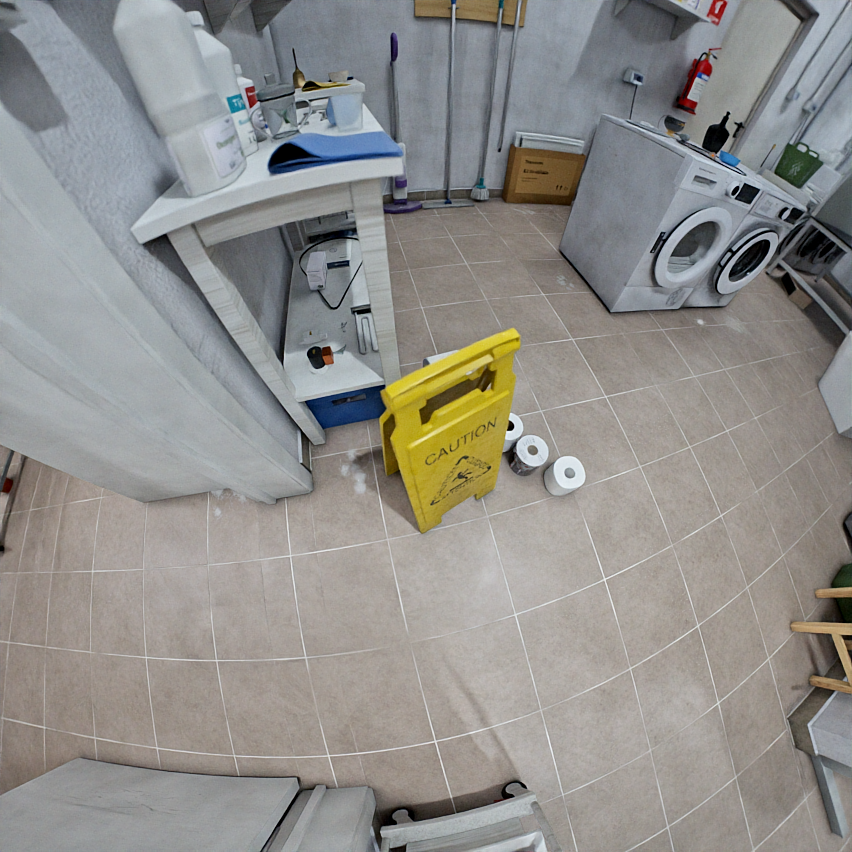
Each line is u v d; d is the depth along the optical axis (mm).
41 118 112
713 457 1016
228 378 553
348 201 386
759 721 498
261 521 902
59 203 150
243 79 322
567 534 897
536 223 1844
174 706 573
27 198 118
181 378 381
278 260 990
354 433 1062
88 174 183
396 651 733
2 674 455
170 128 201
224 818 326
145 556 804
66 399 382
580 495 958
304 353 852
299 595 799
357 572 842
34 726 404
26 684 469
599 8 825
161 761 469
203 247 365
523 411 1111
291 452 864
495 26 954
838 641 457
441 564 859
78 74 130
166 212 276
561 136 1614
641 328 1362
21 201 114
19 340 192
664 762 499
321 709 635
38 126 112
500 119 1489
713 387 1197
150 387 365
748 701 544
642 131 787
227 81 262
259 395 702
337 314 930
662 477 981
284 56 927
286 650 715
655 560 838
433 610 793
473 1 823
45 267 164
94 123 171
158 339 328
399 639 751
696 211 849
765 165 1653
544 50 1077
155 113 180
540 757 562
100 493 898
